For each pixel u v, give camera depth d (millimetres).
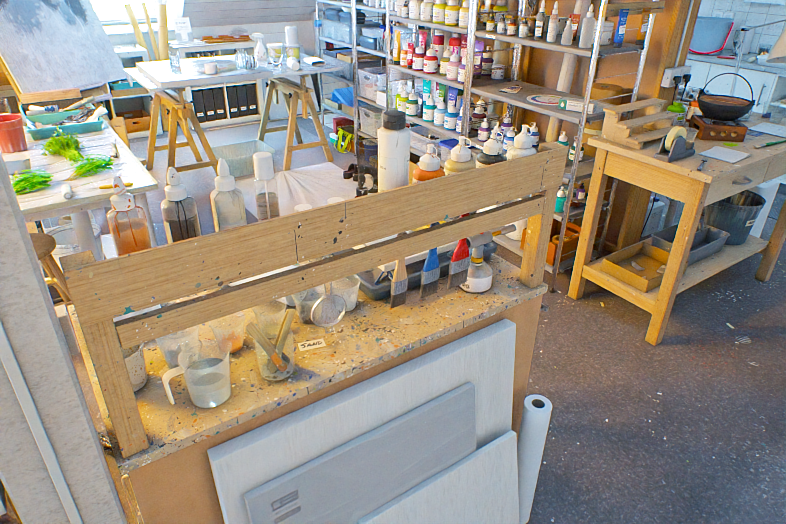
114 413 945
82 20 4380
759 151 2480
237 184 4378
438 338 1348
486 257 1626
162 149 4609
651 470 2038
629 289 2712
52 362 836
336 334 1319
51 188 2388
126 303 868
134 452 1000
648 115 2641
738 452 2118
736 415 2287
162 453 1022
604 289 3117
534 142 3200
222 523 1194
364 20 4462
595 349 2649
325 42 6382
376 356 1251
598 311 2927
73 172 2489
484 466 1485
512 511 1604
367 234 1088
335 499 1238
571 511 1885
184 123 4053
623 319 2867
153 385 1158
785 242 3656
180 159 4868
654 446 2137
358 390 1230
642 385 2435
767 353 2643
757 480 2007
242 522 1140
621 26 2390
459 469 1430
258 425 1135
